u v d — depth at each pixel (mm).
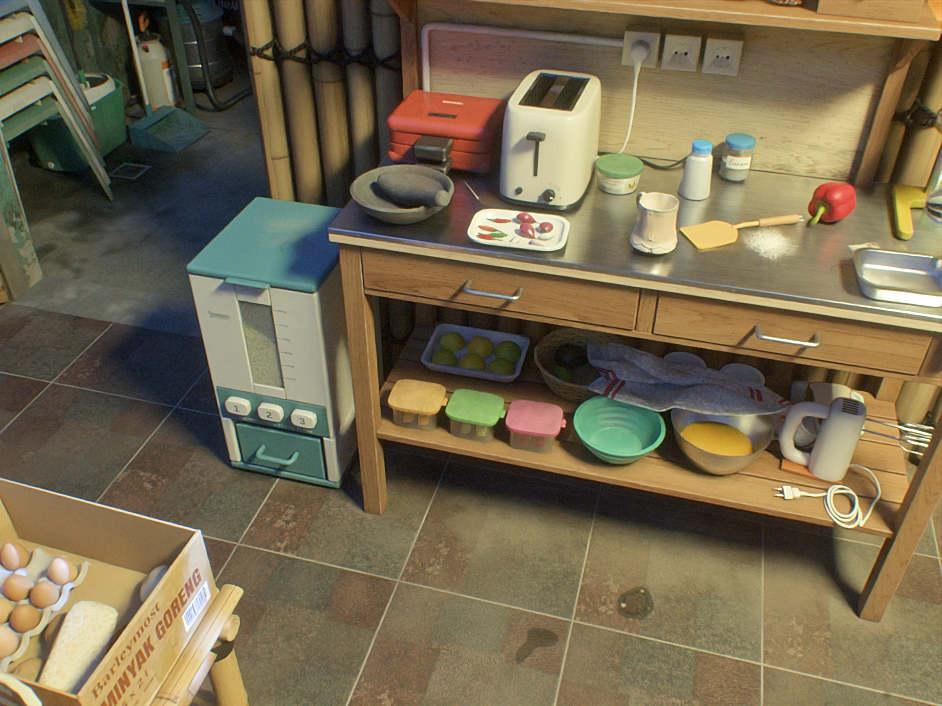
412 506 2157
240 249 1927
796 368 2214
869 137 1732
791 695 1758
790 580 1986
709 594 1953
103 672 1180
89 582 1474
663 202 1567
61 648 1284
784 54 1706
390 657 1821
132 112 4129
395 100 2043
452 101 1853
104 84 3650
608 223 1669
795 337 1535
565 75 1765
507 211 1671
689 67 1727
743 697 1754
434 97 1871
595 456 1917
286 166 2238
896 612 1919
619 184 1745
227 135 3926
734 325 1553
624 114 1861
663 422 1895
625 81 1819
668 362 2053
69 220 3293
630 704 1740
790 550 2055
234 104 4200
